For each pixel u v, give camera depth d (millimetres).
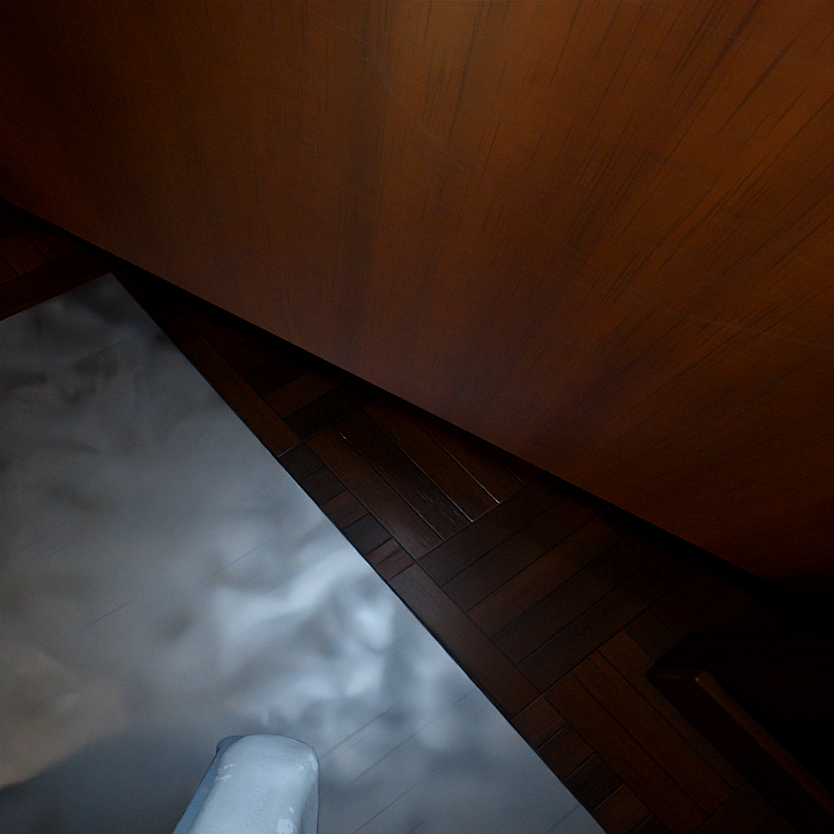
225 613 407
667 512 293
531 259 187
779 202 135
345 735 388
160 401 454
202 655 397
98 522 420
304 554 425
